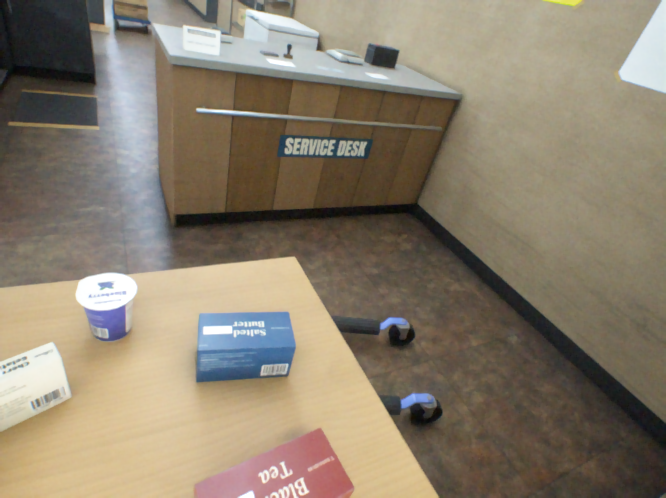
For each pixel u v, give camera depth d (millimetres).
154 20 7088
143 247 1992
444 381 1711
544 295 2095
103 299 487
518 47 2100
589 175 1842
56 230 1951
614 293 1792
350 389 549
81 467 399
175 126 1838
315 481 365
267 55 2052
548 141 2001
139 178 2530
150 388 485
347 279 2149
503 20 2165
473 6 2330
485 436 1529
